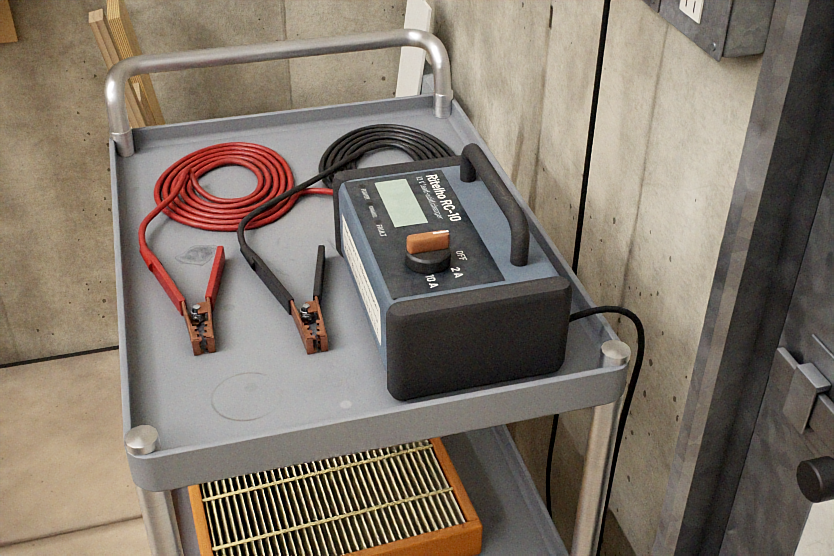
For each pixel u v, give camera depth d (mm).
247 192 1088
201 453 752
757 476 776
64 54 1742
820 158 648
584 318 906
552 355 831
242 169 1129
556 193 1309
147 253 967
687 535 886
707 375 735
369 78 1925
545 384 809
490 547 1108
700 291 975
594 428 875
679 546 892
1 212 1881
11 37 1683
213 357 865
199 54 1175
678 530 836
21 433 1917
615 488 1268
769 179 667
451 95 1221
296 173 1122
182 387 834
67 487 1807
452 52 1674
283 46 1196
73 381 2037
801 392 675
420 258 805
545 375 848
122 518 1750
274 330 896
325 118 1215
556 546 1094
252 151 1153
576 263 1089
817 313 668
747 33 790
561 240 1317
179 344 879
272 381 841
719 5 783
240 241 988
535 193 1387
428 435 807
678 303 1023
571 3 1168
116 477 1827
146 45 1772
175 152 1160
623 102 1075
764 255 708
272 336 889
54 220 1920
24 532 1724
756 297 731
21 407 1975
